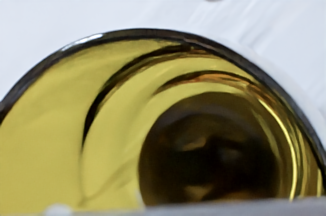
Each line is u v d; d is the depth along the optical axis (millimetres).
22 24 212
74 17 207
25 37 212
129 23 202
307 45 188
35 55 211
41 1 210
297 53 189
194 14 197
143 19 201
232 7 193
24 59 213
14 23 213
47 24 210
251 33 192
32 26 211
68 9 207
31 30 211
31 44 211
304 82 189
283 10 189
